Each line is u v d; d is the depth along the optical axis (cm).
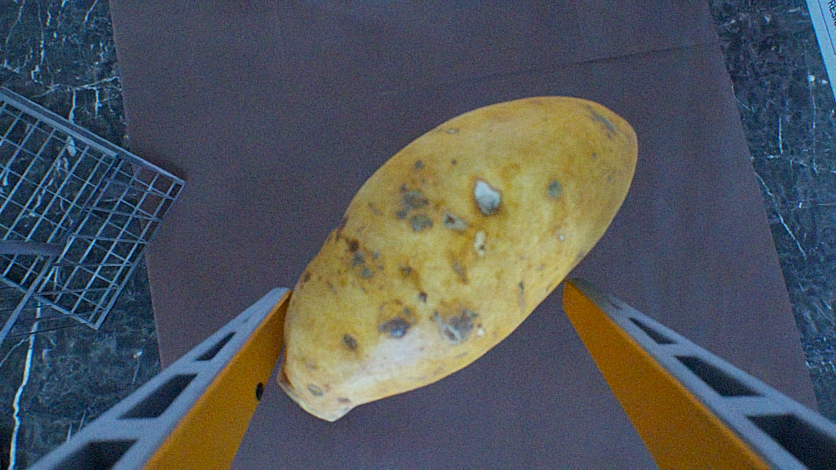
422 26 26.1
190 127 24.2
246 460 22.7
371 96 25.4
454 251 6.9
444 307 7.1
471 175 7.0
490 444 23.9
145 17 24.6
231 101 24.6
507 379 24.3
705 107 27.3
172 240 23.5
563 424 24.4
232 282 23.5
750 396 5.6
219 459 6.2
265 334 8.2
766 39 28.3
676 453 5.9
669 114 27.0
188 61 24.6
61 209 23.2
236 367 6.9
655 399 6.3
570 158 7.2
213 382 6.3
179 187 23.8
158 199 23.7
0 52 23.8
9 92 22.1
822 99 28.2
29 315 22.5
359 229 7.4
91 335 22.7
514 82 26.3
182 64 24.6
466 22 26.4
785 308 26.3
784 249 26.8
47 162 23.4
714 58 27.7
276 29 25.3
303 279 8.0
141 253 23.0
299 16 25.5
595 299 8.7
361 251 7.3
